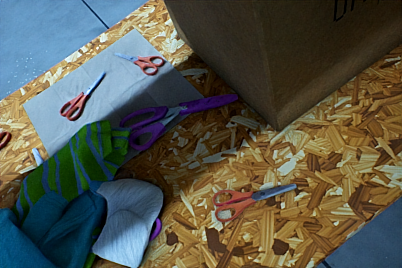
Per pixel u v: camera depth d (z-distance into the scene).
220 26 0.520
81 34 1.274
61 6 1.394
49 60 1.246
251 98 0.605
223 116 0.651
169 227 0.569
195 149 0.631
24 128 0.777
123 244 0.532
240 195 0.555
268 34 0.429
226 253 0.524
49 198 0.617
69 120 0.752
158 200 0.579
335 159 0.552
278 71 0.488
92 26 1.281
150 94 0.729
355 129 0.569
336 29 0.497
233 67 0.585
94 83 0.783
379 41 0.580
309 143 0.577
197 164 0.614
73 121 0.748
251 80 0.547
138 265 0.528
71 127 0.740
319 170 0.550
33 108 0.800
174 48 0.781
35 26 1.370
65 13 1.364
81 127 0.688
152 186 0.592
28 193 0.640
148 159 0.648
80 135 0.681
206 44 0.639
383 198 0.506
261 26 0.414
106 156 0.663
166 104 0.703
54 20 1.359
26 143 0.752
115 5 1.309
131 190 0.576
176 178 0.611
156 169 0.632
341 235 0.496
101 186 0.572
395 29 0.582
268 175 0.568
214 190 0.580
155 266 0.543
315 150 0.568
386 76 0.603
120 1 1.313
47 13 1.394
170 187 0.605
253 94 0.582
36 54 1.281
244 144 0.609
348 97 0.602
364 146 0.551
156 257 0.550
